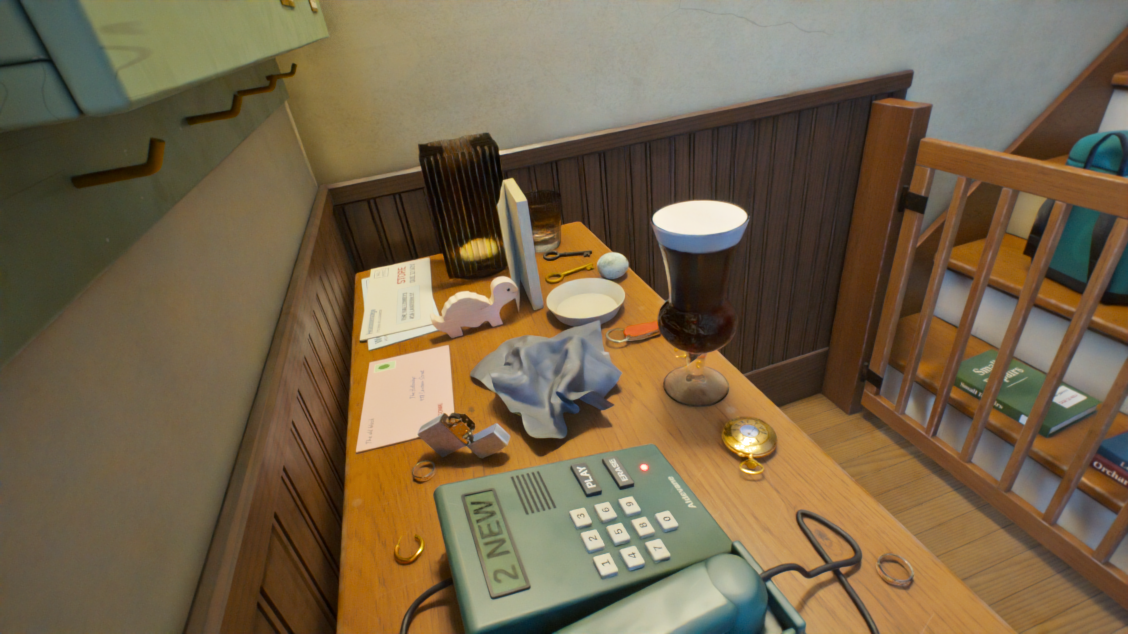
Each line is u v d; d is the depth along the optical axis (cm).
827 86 113.7
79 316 24.0
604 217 112.1
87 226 24.3
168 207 32.7
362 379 66.3
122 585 22.3
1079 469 98.2
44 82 12.6
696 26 100.5
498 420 56.8
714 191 117.3
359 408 61.4
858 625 35.2
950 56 121.6
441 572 42.2
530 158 100.5
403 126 92.7
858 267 134.3
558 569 35.4
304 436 47.2
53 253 21.6
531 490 41.5
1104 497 101.0
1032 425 104.4
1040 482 114.6
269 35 33.6
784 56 108.9
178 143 36.6
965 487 127.8
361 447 55.3
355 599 41.1
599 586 34.6
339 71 86.0
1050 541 106.8
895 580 36.9
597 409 56.4
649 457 46.5
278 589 34.1
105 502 22.5
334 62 85.2
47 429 20.5
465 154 76.9
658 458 46.5
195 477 30.0
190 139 38.9
